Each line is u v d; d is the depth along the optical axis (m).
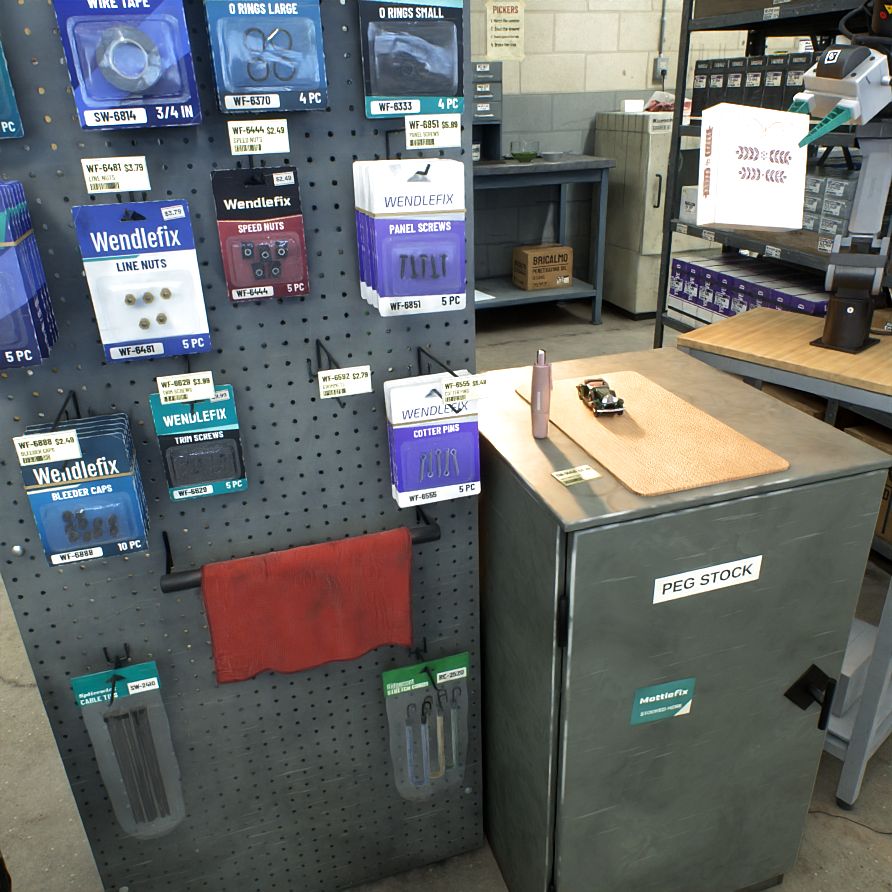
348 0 0.802
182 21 0.684
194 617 1.032
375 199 0.766
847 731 1.434
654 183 4.154
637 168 4.197
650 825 1.106
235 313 0.892
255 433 0.957
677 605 0.945
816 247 2.193
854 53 0.947
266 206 0.829
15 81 0.742
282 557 0.943
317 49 0.752
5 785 1.564
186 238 0.804
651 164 4.106
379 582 0.995
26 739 1.676
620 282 4.557
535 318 4.632
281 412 0.956
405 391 0.927
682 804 1.110
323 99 0.770
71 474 0.822
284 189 0.828
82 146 1.438
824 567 1.001
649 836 1.116
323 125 0.842
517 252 4.464
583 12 4.312
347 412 0.984
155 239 0.795
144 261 0.801
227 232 0.828
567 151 4.598
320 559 0.954
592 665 0.940
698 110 2.601
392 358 0.974
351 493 1.032
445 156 0.895
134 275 0.804
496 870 1.362
